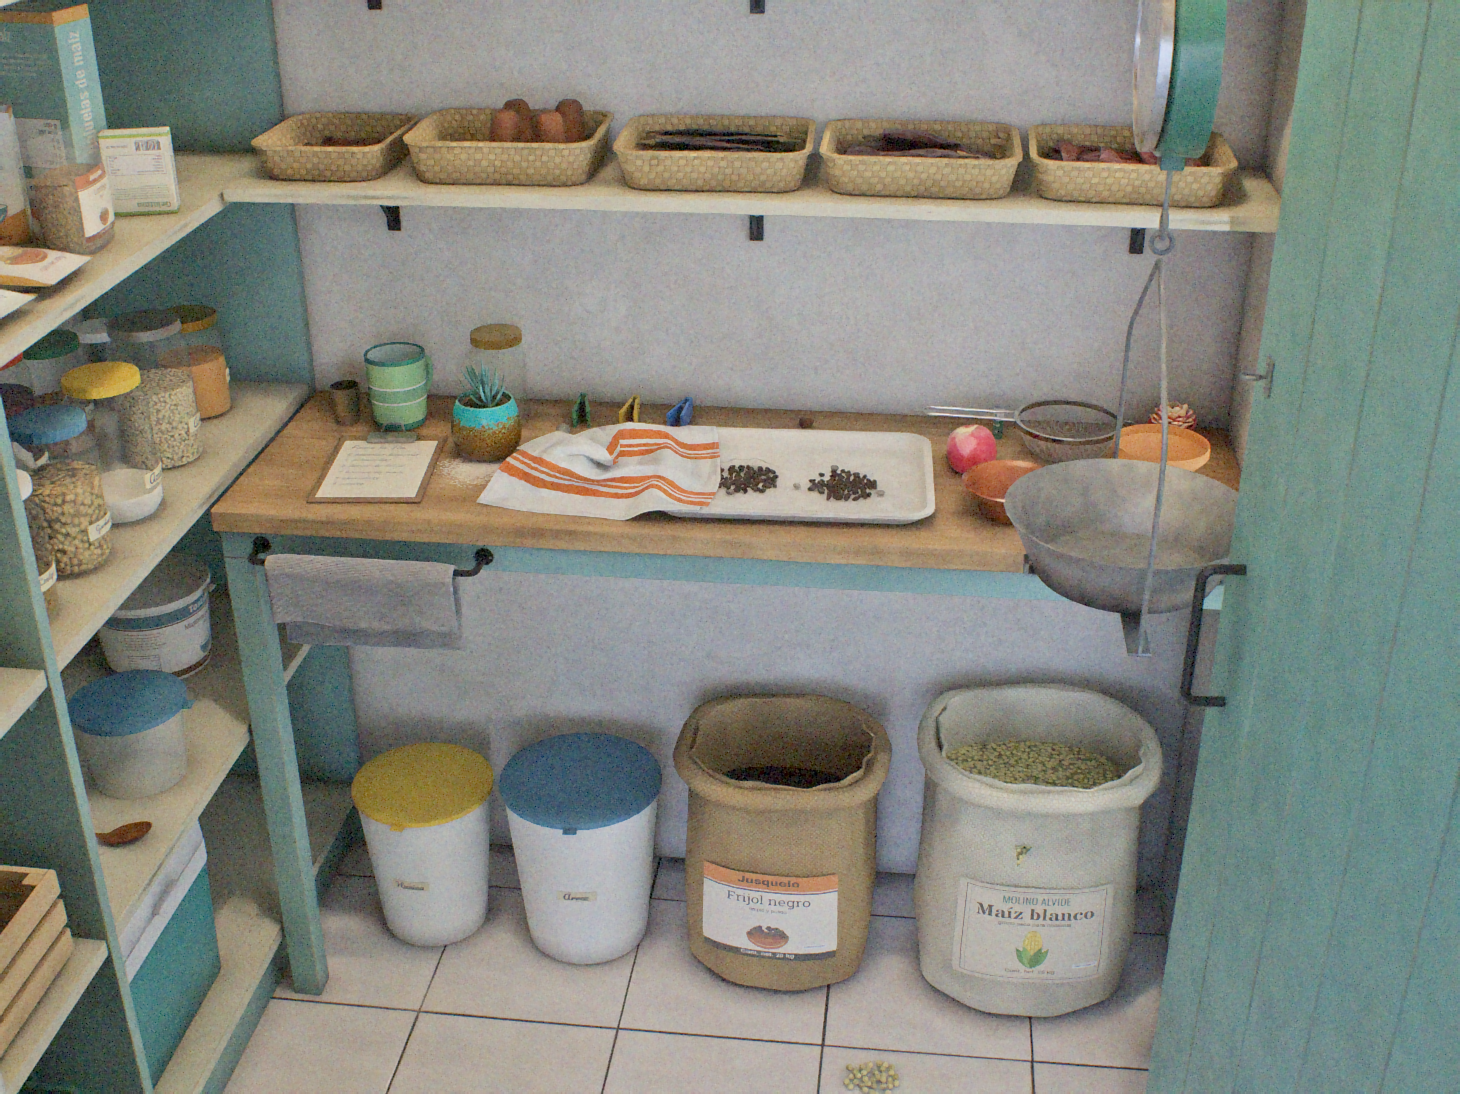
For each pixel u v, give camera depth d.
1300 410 1.332
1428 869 1.037
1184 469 1.920
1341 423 1.228
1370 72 1.171
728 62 2.297
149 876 2.093
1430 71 1.055
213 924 2.432
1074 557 1.729
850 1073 2.452
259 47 2.338
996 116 2.286
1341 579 1.222
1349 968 1.181
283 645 2.604
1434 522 1.041
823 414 2.497
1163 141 1.574
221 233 2.472
